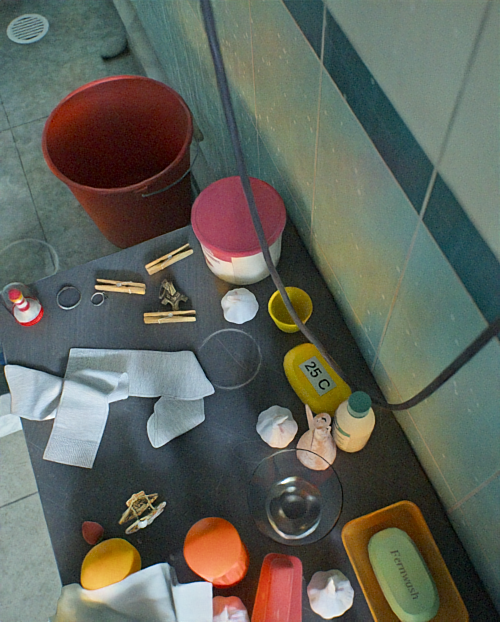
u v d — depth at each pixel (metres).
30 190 1.671
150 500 0.816
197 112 1.469
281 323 0.873
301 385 0.851
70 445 0.855
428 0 0.427
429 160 0.506
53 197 1.658
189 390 0.871
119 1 1.871
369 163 0.623
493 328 0.389
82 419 0.868
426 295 0.610
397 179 0.576
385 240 0.658
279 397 0.874
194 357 0.889
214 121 1.311
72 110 1.426
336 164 0.713
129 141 1.569
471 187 0.462
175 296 0.930
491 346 0.523
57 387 0.886
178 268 0.969
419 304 0.634
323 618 0.755
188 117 1.363
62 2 1.978
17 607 1.273
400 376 0.774
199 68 1.256
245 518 0.808
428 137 0.494
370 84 0.557
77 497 0.828
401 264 0.641
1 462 1.399
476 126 0.428
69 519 0.816
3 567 1.306
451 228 0.513
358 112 0.603
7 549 1.321
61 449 0.853
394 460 0.831
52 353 0.917
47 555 1.312
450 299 0.563
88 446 0.853
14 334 0.932
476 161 0.443
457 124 0.449
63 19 1.945
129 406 0.878
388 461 0.831
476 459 0.643
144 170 1.651
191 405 0.866
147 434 0.860
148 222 1.439
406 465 0.828
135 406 0.877
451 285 0.551
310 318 0.923
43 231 1.613
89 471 0.841
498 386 0.537
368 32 0.525
